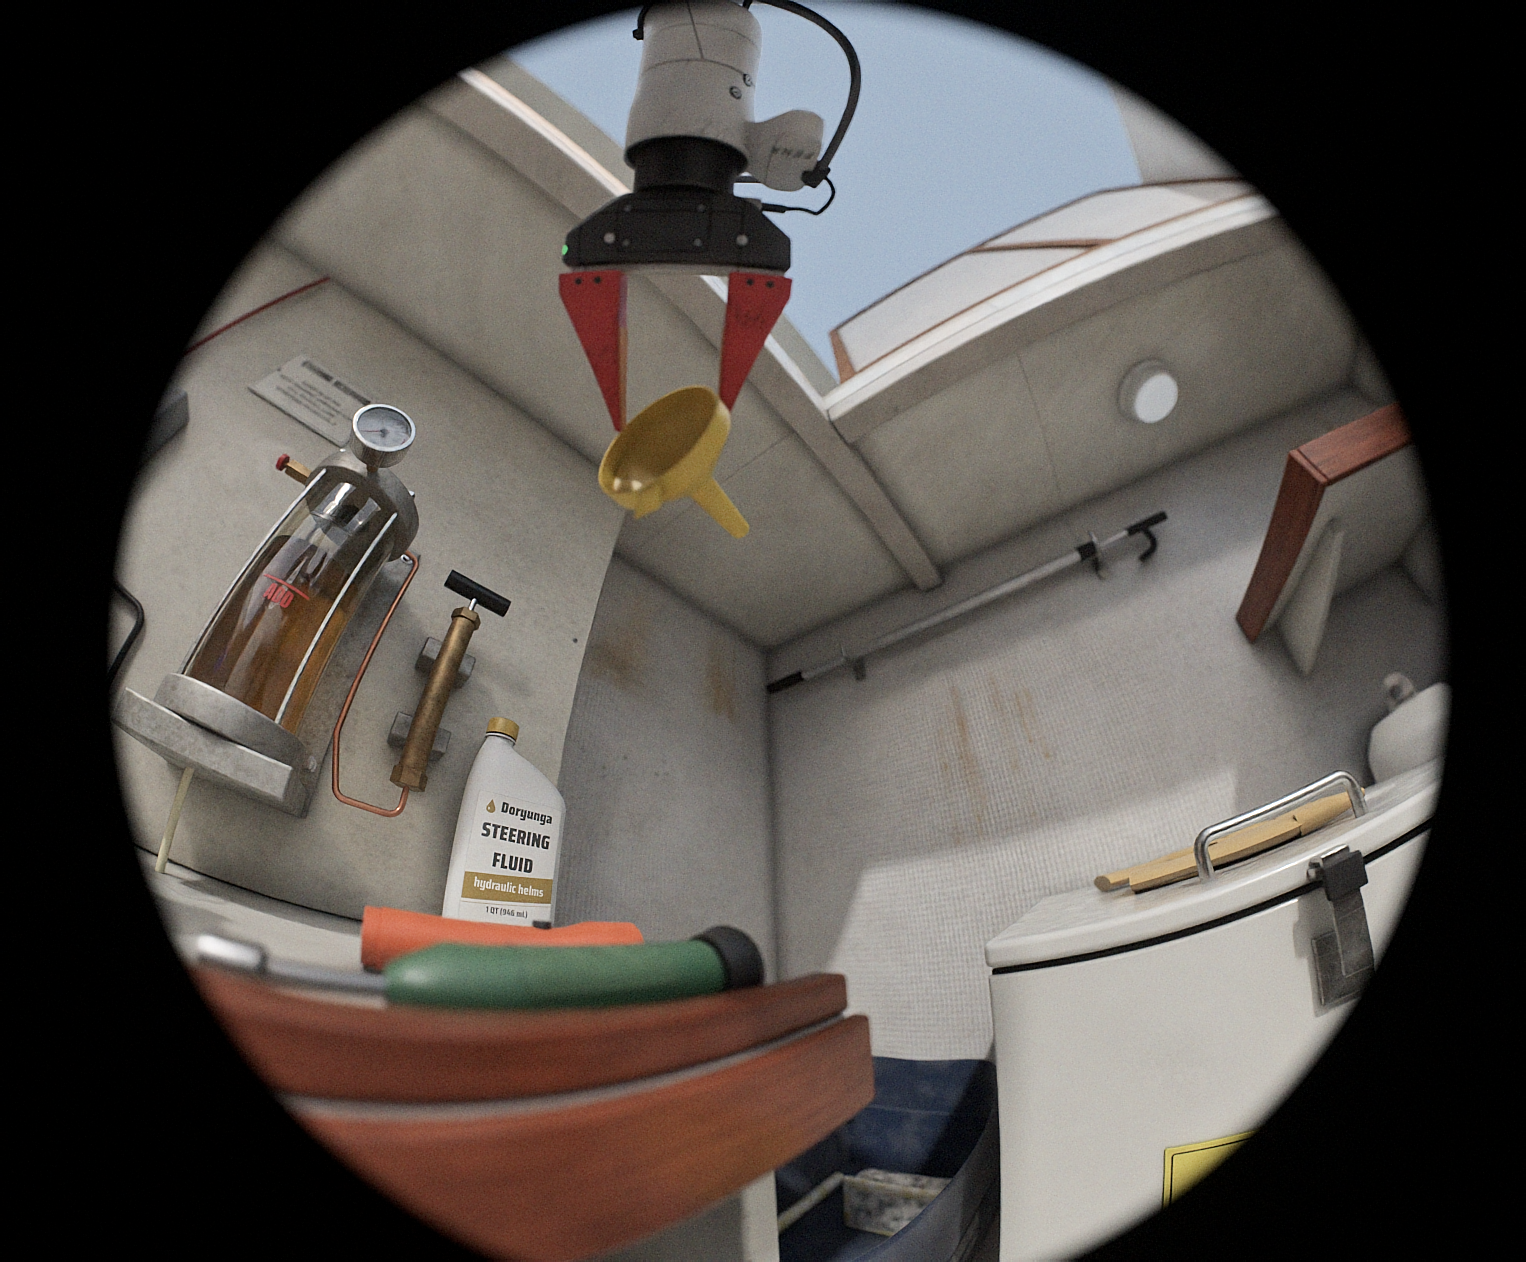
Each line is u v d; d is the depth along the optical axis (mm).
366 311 372
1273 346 403
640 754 801
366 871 265
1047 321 473
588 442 699
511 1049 69
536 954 122
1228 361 470
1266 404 514
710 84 98
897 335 755
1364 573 335
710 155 132
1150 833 525
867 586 1084
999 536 935
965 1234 182
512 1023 77
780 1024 139
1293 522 298
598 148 1087
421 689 377
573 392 611
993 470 779
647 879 696
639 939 242
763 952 829
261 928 109
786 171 159
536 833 353
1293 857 139
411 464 425
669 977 150
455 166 256
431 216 304
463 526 477
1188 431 628
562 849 596
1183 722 553
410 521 318
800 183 174
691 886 765
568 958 129
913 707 929
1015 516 881
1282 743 417
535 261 413
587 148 1074
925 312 759
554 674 532
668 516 867
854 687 1057
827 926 820
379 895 266
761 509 867
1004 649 843
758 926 853
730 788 967
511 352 527
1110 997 180
